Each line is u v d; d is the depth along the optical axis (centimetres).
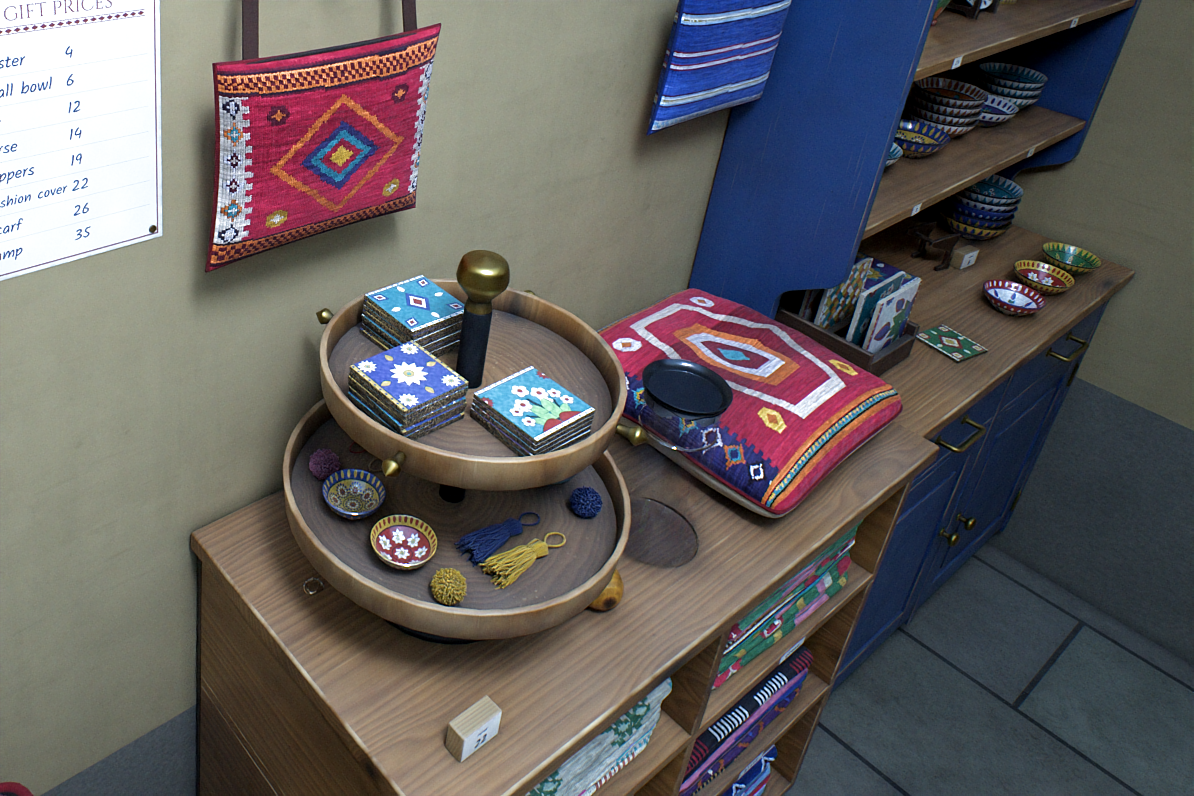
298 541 115.0
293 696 120.3
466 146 138.1
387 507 120.5
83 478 118.3
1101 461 238.5
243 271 121.5
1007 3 197.4
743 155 177.7
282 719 124.3
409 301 120.6
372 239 133.5
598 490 125.3
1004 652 232.5
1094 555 244.0
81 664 130.1
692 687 137.3
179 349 119.9
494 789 103.2
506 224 150.5
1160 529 231.7
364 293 125.9
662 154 170.1
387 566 112.3
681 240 185.5
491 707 107.4
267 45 110.9
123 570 128.3
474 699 112.4
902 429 160.8
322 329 134.2
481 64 133.6
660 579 129.7
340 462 127.1
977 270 219.0
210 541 131.1
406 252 138.8
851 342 177.4
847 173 163.4
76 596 124.9
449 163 137.2
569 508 122.2
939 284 212.4
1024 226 241.1
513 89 139.6
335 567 108.3
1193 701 223.5
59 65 96.6
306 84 104.9
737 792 178.3
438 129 133.3
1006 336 195.4
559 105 147.4
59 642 126.1
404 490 123.3
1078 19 192.4
